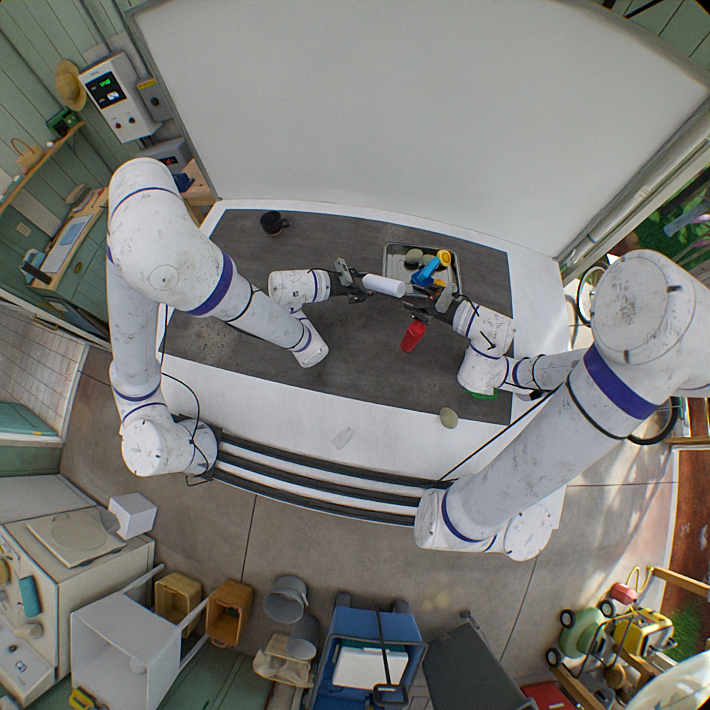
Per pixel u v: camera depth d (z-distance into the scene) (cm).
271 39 43.5
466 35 35.4
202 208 189.4
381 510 77.9
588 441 22.2
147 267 22.9
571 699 72.0
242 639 119.2
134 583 100.3
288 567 141.1
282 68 53.5
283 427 86.4
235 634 106.7
